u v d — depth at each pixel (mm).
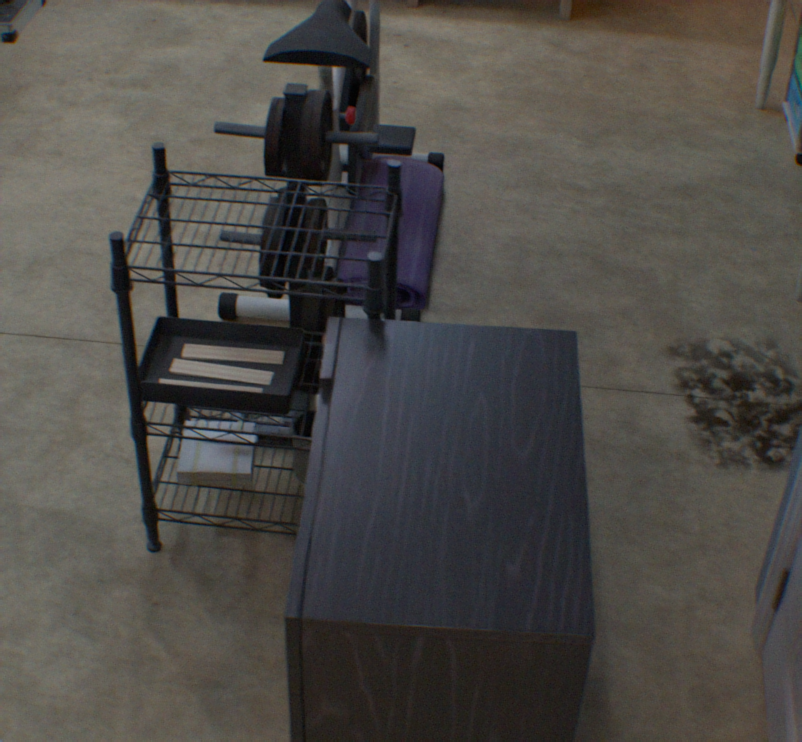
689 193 3887
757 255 3666
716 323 3432
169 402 2616
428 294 3484
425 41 4547
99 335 3323
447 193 3840
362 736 2010
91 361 3248
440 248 3638
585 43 4581
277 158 2690
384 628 1848
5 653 2581
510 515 2002
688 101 4302
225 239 2901
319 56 2899
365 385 2211
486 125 4134
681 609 2722
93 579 2735
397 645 1870
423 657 1883
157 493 2926
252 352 2733
